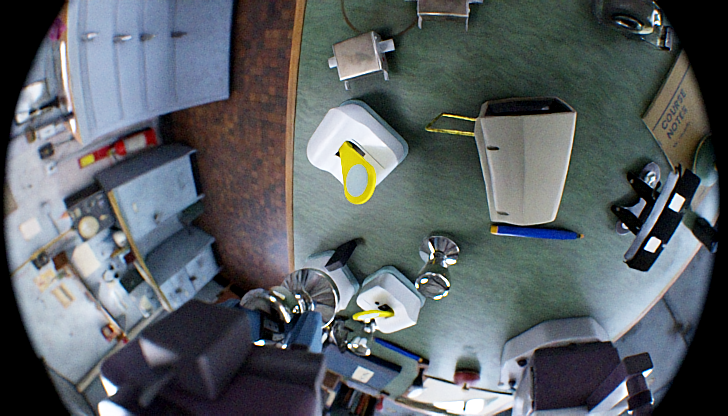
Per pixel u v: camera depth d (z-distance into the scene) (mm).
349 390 1749
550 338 290
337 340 478
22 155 549
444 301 385
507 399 478
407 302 359
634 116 155
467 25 184
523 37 180
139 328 1778
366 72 236
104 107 621
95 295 1243
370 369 572
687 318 444
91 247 1260
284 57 1144
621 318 256
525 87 205
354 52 229
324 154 264
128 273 1644
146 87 791
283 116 1325
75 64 406
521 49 187
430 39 220
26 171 604
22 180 580
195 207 2024
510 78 207
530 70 194
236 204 1886
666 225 135
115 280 1535
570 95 185
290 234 448
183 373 54
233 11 1077
